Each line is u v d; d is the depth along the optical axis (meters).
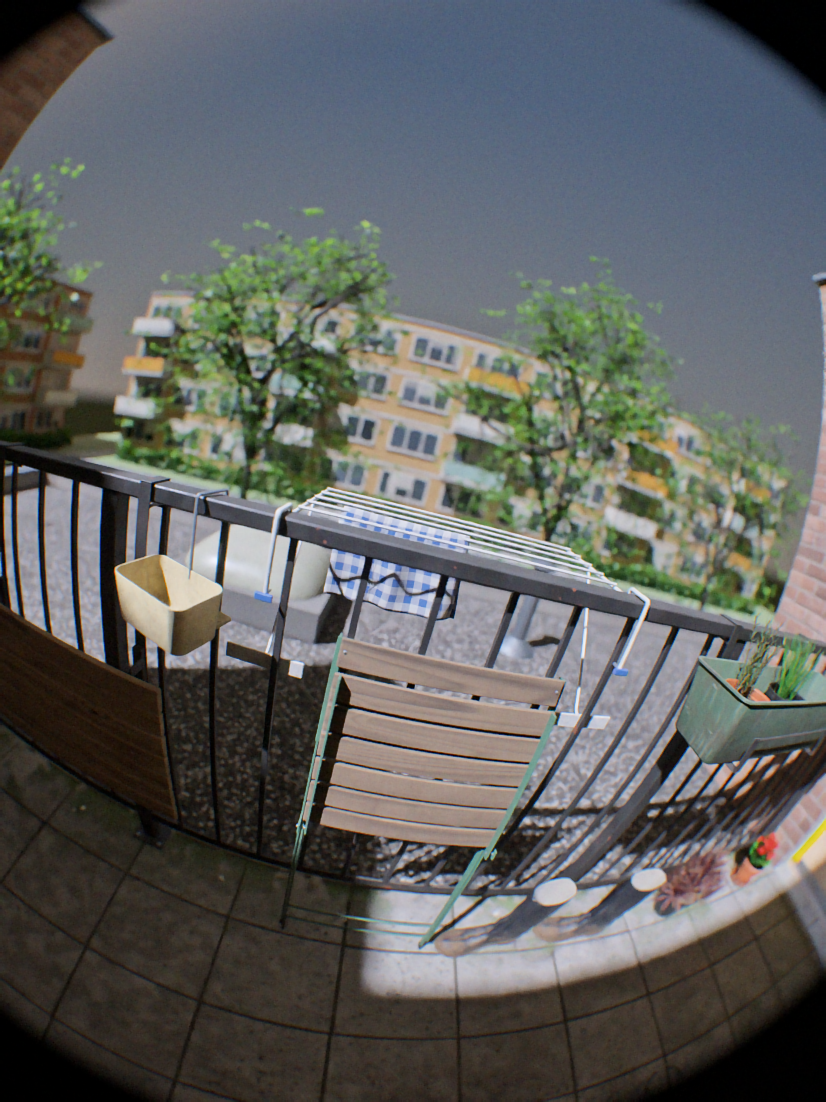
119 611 0.639
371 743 0.617
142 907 0.567
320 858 0.958
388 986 0.541
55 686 0.584
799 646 0.551
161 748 0.593
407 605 0.760
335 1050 0.306
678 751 0.659
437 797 0.620
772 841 0.700
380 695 0.609
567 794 1.408
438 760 0.616
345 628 2.537
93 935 0.397
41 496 0.595
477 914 0.815
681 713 0.583
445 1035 0.377
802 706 0.430
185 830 0.798
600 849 0.744
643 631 3.652
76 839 0.660
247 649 0.653
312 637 2.233
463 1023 0.417
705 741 0.491
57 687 0.584
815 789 0.747
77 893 0.493
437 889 0.810
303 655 2.112
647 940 0.610
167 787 0.621
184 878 0.724
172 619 0.478
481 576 0.575
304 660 2.068
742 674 0.531
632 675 2.673
